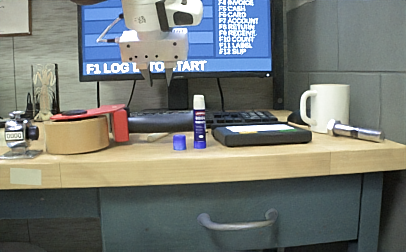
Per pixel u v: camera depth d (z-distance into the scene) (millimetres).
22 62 1255
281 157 617
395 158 641
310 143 692
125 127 706
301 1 1187
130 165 591
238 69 1134
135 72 1102
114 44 1085
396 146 642
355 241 699
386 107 755
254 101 1362
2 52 1242
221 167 608
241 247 654
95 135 643
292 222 659
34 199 620
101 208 619
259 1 1116
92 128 639
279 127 734
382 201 777
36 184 578
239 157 609
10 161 584
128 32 707
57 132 624
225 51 1123
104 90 1299
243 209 646
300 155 620
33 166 574
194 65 1118
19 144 610
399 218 715
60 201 626
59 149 628
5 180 572
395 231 728
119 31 1082
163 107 1329
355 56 873
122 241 630
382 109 771
